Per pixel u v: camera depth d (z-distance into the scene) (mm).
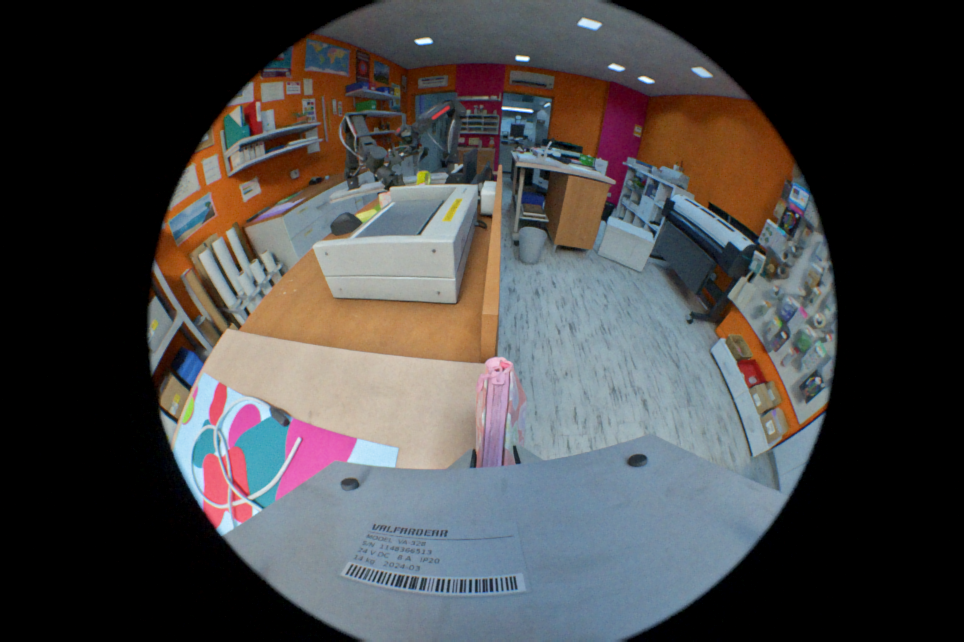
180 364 444
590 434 1111
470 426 231
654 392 1291
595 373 1396
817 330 481
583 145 3639
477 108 3325
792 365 729
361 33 823
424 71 2605
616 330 1681
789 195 528
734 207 1521
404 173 2930
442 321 376
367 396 243
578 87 2721
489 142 3895
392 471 63
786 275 773
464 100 3136
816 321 485
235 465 131
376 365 274
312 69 825
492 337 264
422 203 553
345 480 50
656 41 622
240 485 117
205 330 651
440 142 6095
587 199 1919
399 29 983
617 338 1622
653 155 2916
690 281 1799
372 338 341
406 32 1095
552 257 2392
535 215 2419
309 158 1534
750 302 1267
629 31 661
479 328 370
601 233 3106
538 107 4455
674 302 2043
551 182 2413
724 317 1759
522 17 896
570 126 3418
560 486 50
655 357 1504
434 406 244
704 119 1422
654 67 1199
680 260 1934
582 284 2079
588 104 2942
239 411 183
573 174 1795
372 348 328
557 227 2195
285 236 1149
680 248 1912
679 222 1876
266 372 238
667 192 2383
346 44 930
